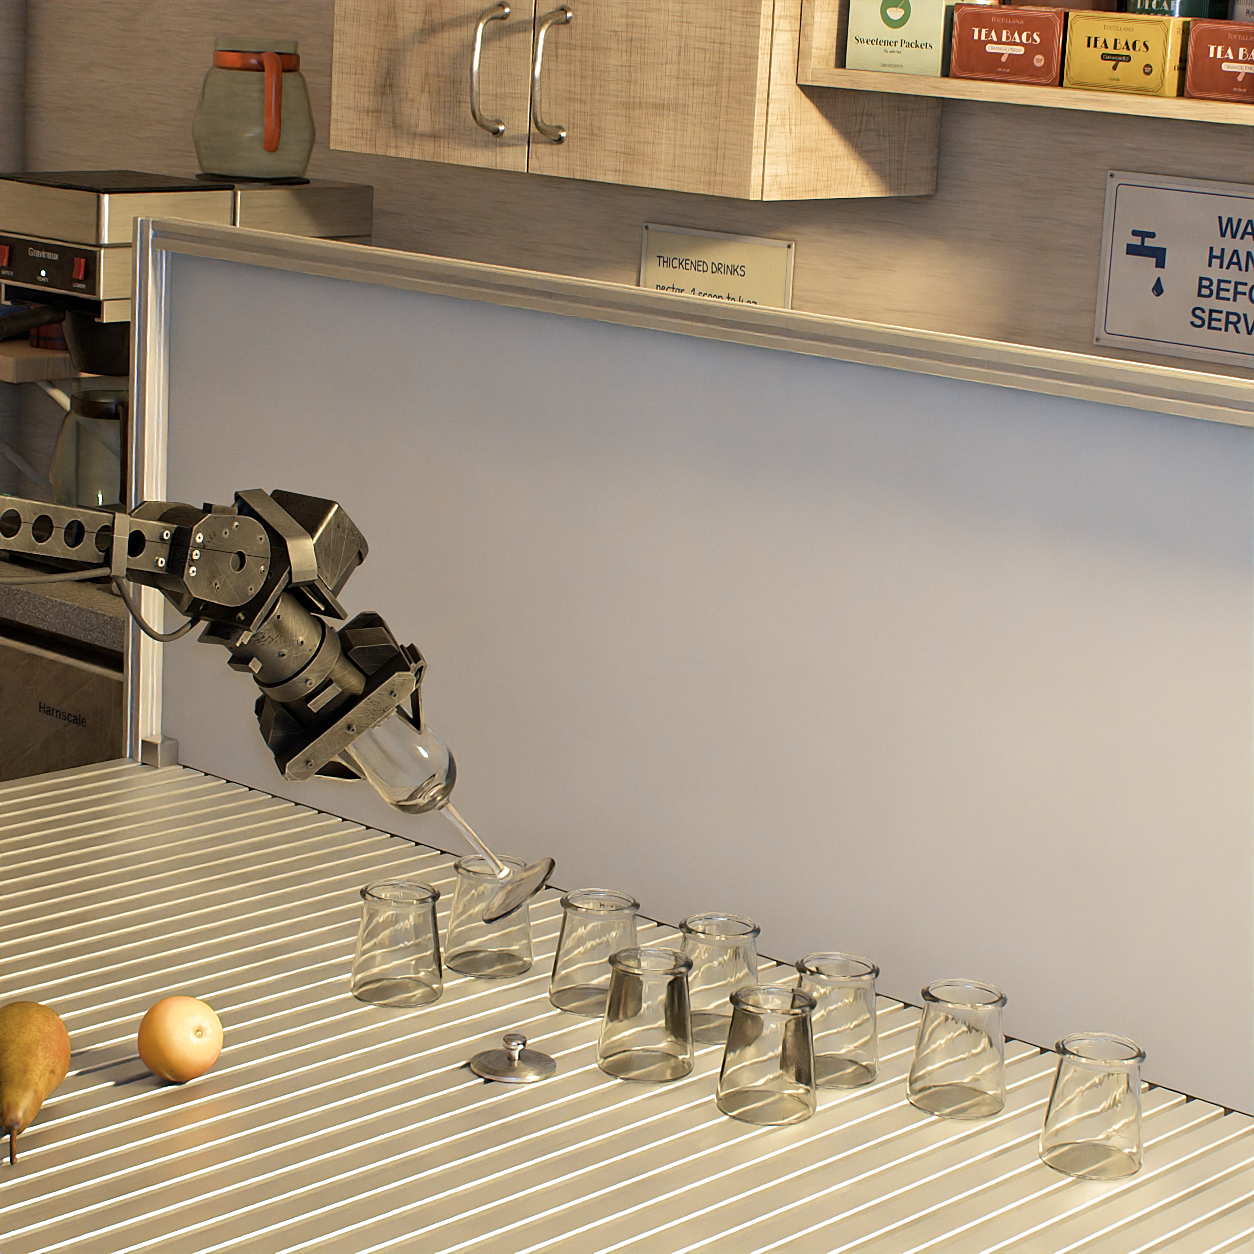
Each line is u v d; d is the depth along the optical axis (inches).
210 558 78.33
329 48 157.84
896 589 101.10
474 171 152.03
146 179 144.11
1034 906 98.97
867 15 123.61
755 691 105.77
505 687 113.94
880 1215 85.44
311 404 119.13
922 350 98.02
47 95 173.76
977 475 98.32
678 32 125.66
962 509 98.89
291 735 83.61
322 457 119.09
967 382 98.12
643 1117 91.69
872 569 101.67
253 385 121.27
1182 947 95.35
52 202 140.43
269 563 80.12
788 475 103.57
